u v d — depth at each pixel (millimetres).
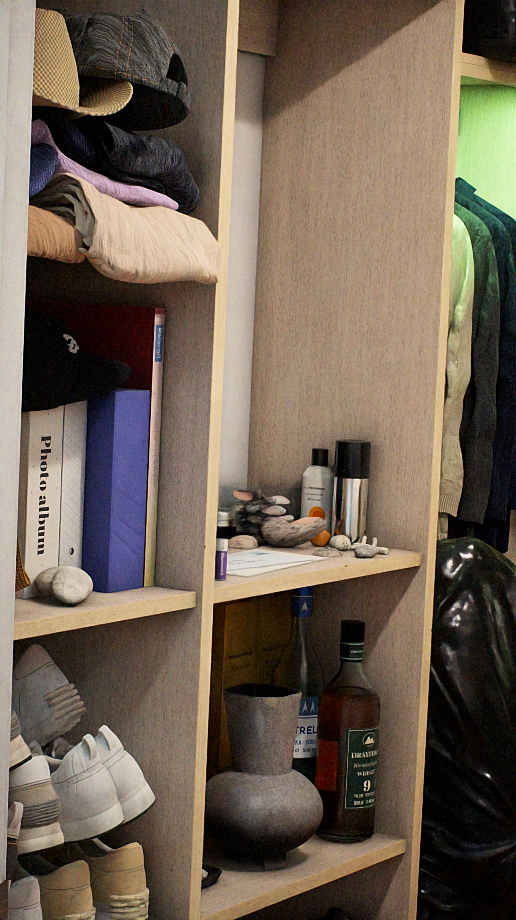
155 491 2556
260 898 2714
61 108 2331
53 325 2446
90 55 2326
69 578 2399
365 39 2978
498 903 3219
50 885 2455
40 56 2213
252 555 2837
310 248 3046
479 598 3261
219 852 2899
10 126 1990
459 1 2901
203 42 2494
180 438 2542
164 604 2491
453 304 4177
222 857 2876
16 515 2056
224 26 2476
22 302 2036
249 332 3101
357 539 2981
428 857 3213
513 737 3215
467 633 3225
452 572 3277
